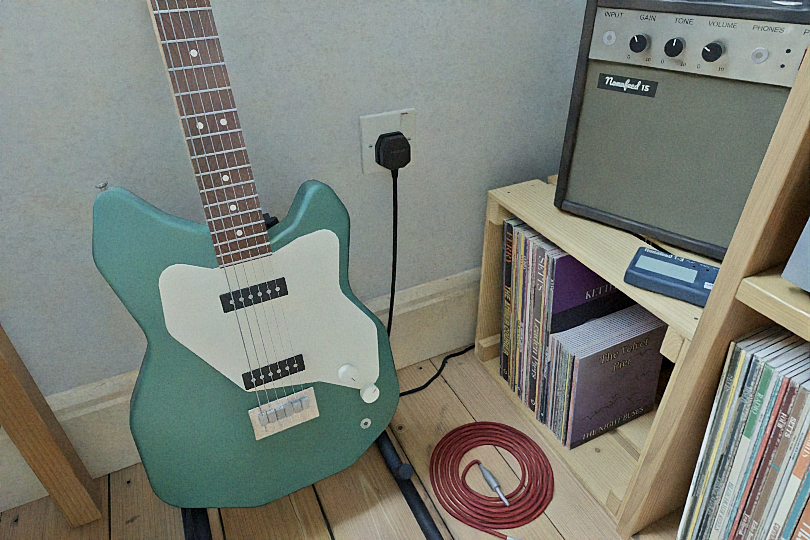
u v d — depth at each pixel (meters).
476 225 0.920
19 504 0.771
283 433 0.640
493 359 1.003
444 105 0.769
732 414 0.491
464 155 0.831
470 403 0.926
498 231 0.865
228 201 0.525
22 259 0.621
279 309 0.589
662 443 0.549
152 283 0.522
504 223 0.822
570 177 0.723
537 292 0.790
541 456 0.833
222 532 0.740
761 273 0.425
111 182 0.622
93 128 0.585
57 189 0.600
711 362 0.479
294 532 0.736
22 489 0.760
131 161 0.620
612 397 0.824
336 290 0.614
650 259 0.613
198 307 0.548
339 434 0.678
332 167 0.739
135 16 0.550
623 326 0.805
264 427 0.622
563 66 0.828
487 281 0.916
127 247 0.503
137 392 0.551
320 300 0.608
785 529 0.475
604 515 0.751
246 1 0.588
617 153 0.665
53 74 0.544
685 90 0.584
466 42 0.733
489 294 0.936
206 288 0.546
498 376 0.966
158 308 0.532
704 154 0.600
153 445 0.571
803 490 0.449
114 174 0.619
